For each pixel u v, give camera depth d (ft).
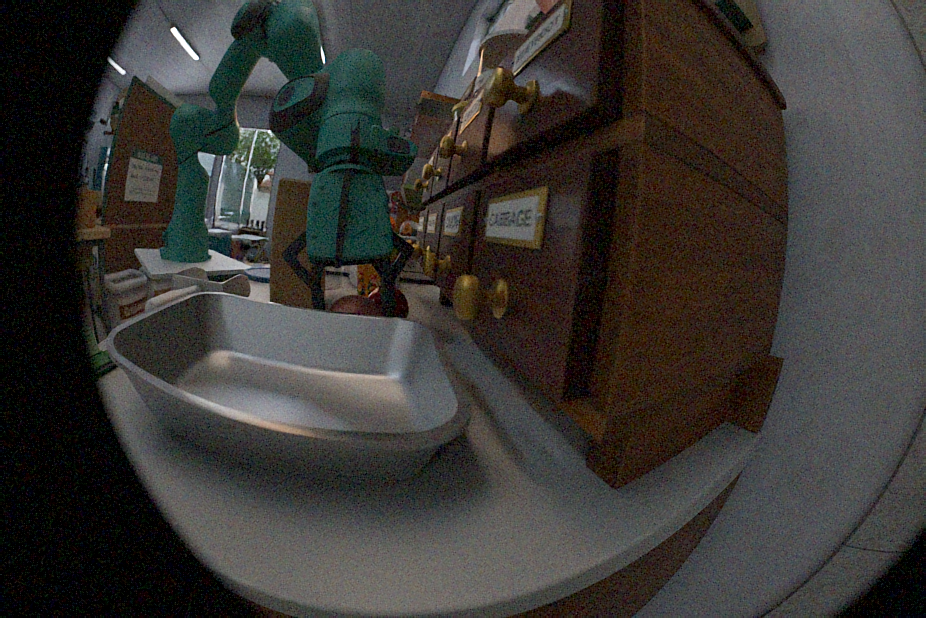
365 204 0.934
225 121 1.234
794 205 0.675
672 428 0.502
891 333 0.355
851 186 0.509
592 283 0.340
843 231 0.532
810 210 0.628
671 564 0.483
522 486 0.433
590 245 0.336
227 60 0.950
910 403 0.229
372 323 0.775
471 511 0.345
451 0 7.494
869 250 0.455
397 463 0.329
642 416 0.340
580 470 0.498
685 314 0.369
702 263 0.385
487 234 0.574
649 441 0.464
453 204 0.918
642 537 0.301
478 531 0.301
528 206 0.433
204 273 0.711
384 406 0.597
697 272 0.379
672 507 0.366
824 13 0.475
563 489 0.434
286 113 0.803
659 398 0.359
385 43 9.670
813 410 0.505
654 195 0.323
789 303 0.659
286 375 0.547
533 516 0.355
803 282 0.629
